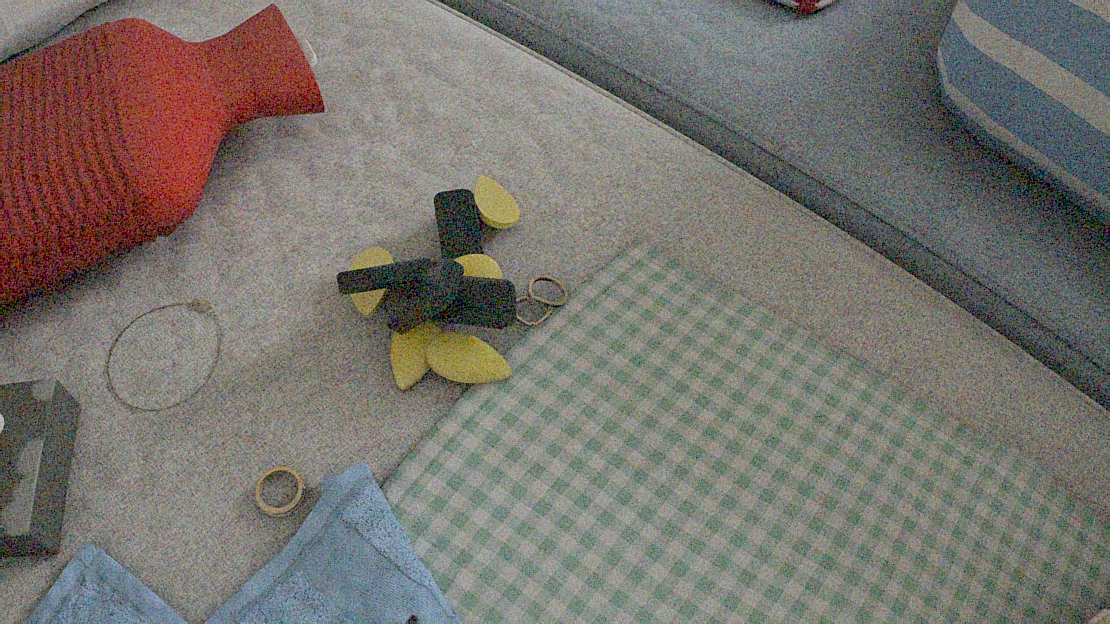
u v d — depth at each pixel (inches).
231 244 14.60
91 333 13.18
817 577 10.54
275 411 12.30
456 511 11.19
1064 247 14.97
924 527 10.98
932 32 20.21
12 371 12.55
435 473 11.57
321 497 10.79
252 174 15.87
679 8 20.20
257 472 11.60
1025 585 10.26
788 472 11.63
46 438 10.78
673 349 13.08
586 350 13.03
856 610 10.20
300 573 10.32
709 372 12.79
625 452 11.86
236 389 12.54
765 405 12.39
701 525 11.09
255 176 15.83
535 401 12.40
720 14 20.08
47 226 12.19
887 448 11.86
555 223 15.03
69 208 12.31
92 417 12.08
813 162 16.91
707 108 18.11
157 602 9.88
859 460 11.74
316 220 15.02
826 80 18.30
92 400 12.29
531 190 15.61
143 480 11.41
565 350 13.03
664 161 16.25
